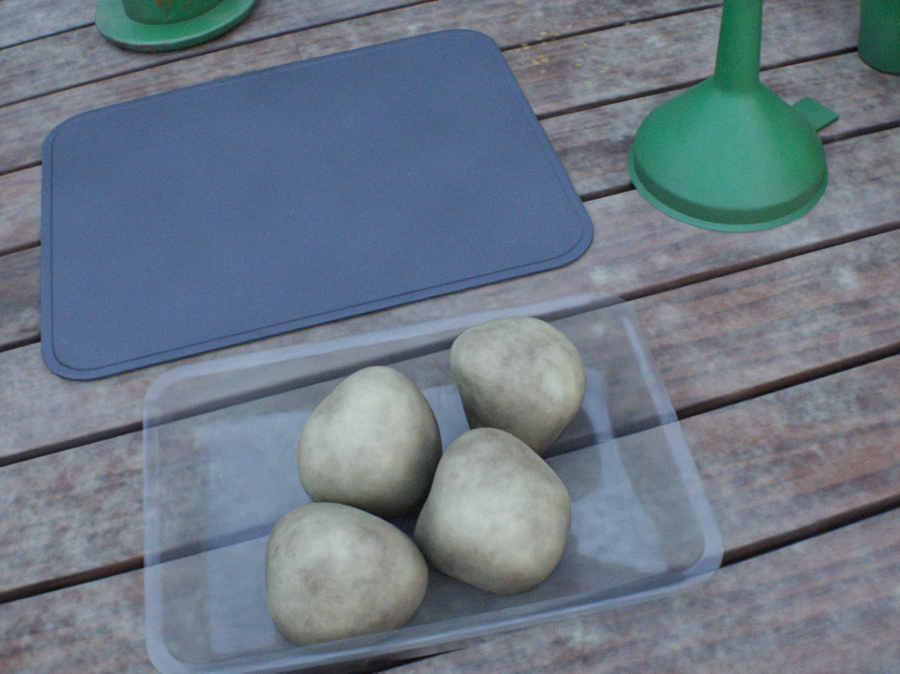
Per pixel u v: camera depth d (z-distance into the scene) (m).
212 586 0.454
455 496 0.409
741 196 0.560
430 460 0.447
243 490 0.485
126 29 0.725
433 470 0.450
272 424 0.508
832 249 0.555
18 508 0.487
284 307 0.553
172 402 0.522
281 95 0.673
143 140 0.656
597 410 0.499
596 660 0.419
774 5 0.707
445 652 0.429
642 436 0.488
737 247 0.560
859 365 0.514
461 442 0.425
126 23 0.730
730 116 0.558
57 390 0.532
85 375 0.533
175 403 0.521
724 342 0.519
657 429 0.489
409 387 0.451
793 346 0.514
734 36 0.535
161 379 0.532
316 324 0.544
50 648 0.438
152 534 0.473
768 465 0.472
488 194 0.597
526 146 0.622
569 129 0.634
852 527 0.447
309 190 0.611
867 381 0.497
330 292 0.557
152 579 0.458
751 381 0.503
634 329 0.529
